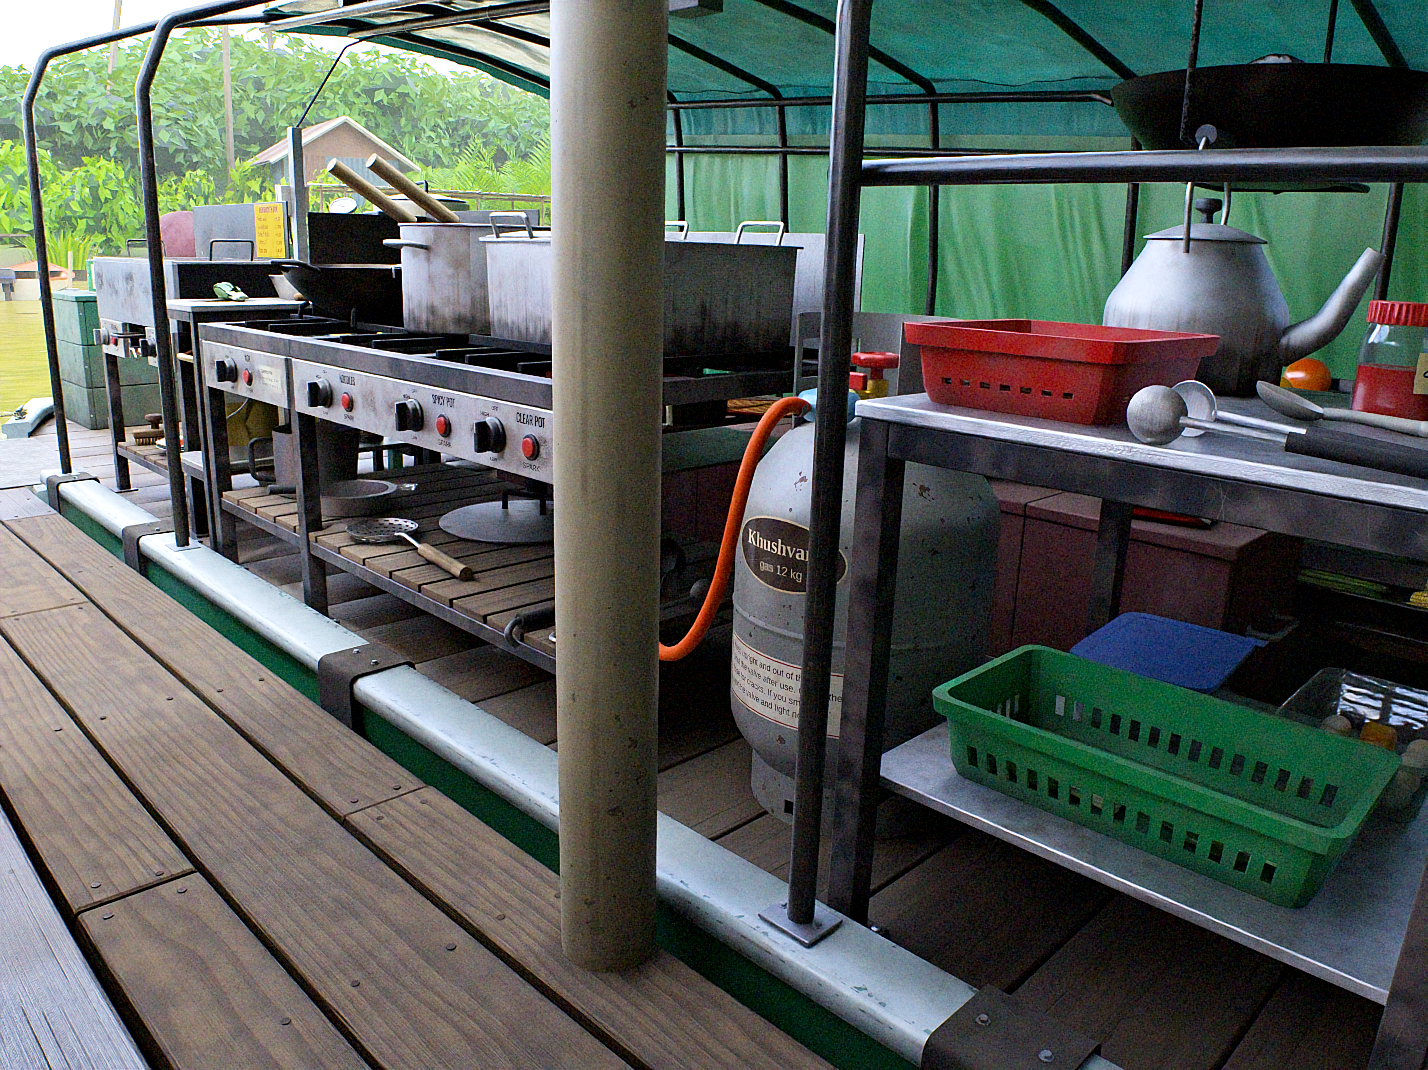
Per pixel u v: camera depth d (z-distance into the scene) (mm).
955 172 728
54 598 1858
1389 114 1171
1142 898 800
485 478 2180
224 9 1857
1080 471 746
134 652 1631
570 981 928
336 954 950
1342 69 1134
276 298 2243
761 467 1167
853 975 875
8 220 32163
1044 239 2527
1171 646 1116
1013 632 1567
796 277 1535
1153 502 711
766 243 1565
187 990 892
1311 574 1760
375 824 1169
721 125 3193
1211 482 681
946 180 738
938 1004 842
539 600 1436
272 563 2112
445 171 48561
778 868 1115
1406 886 803
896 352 1231
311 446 1703
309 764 1305
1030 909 1054
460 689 1542
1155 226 2329
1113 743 1026
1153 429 696
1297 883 760
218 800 1207
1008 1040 794
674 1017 887
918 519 1056
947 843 1183
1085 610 1477
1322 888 800
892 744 1112
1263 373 1009
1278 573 1482
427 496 2008
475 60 3231
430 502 1961
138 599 1877
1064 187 2463
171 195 35828
